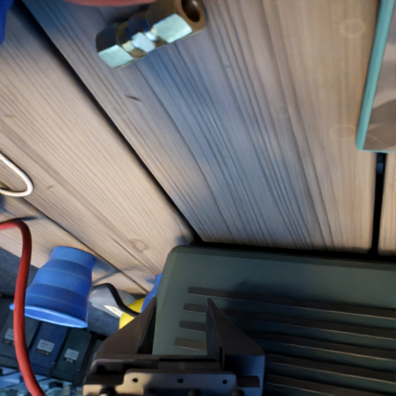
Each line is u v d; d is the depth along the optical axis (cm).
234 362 21.9
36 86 22.2
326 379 27.2
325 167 23.6
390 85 16.1
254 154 23.8
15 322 33.9
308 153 22.7
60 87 21.9
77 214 37.6
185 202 31.1
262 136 22.2
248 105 20.2
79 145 26.8
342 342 28.1
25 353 33.6
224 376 20.1
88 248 46.7
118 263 49.0
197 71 18.9
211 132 22.8
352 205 26.7
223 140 23.2
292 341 28.9
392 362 26.7
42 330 614.9
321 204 27.4
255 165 24.8
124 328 24.3
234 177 26.5
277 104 19.8
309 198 27.0
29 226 43.3
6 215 41.6
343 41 16.0
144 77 19.9
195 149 24.6
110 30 16.5
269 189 27.0
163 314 32.7
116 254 46.0
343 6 14.7
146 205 32.9
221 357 22.8
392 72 15.5
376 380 26.4
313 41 16.2
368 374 26.6
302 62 17.3
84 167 29.3
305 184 25.6
